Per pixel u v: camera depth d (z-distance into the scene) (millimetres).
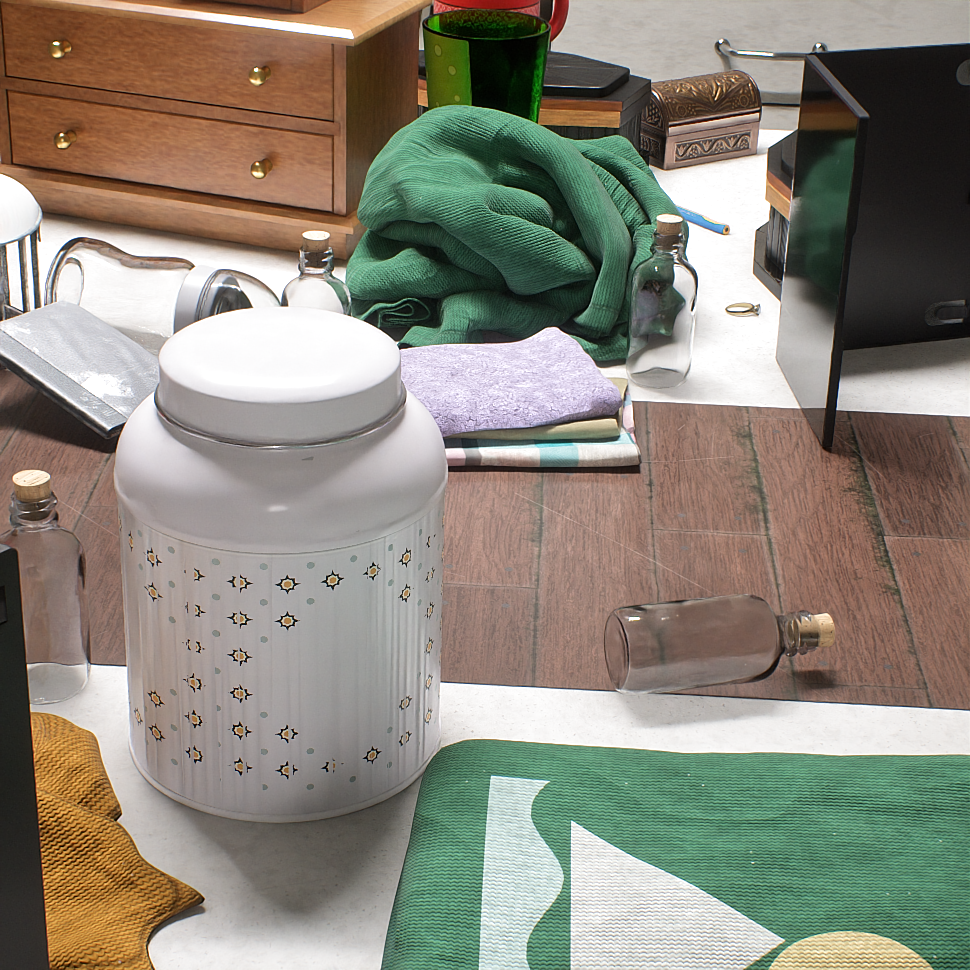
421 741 825
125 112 1402
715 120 1612
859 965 683
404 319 1260
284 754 785
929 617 963
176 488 748
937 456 1129
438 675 834
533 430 1116
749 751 856
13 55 1415
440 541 803
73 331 1149
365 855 782
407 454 768
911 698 897
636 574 993
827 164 1118
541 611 956
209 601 759
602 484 1083
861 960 685
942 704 893
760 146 1672
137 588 784
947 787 771
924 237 1256
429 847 729
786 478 1097
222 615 760
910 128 1220
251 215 1390
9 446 1102
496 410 1112
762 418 1169
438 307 1257
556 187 1266
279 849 783
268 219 1386
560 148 1248
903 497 1080
